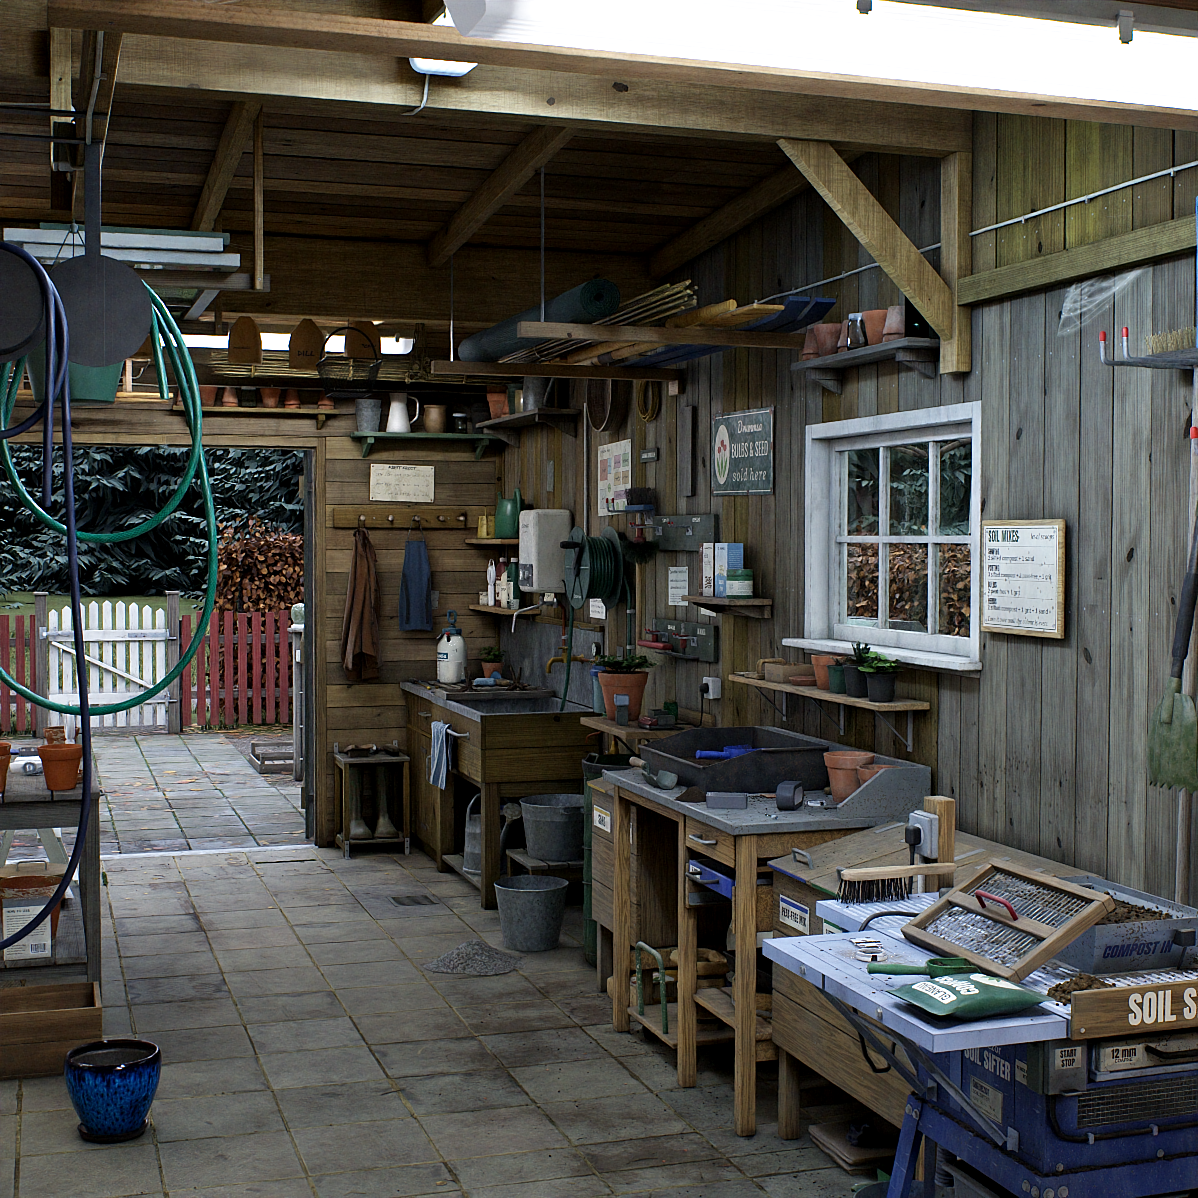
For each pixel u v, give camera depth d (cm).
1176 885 363.4
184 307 565.0
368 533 880.2
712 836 478.0
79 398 379.7
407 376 692.3
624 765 667.3
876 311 482.9
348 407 887.9
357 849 887.5
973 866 413.2
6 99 472.8
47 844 704.6
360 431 877.6
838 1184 426.8
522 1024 568.2
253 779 1141.9
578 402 785.9
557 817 711.5
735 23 198.6
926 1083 326.4
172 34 232.9
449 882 803.2
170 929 704.3
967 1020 272.7
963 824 461.4
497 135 517.1
